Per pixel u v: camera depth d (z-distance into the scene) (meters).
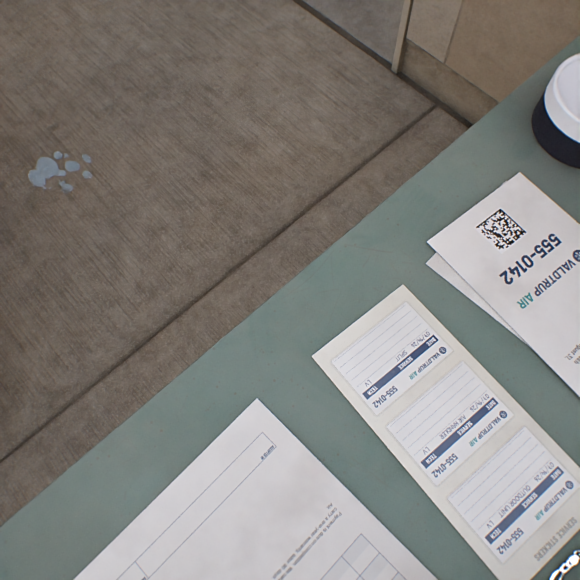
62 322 1.165
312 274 0.403
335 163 1.301
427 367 0.369
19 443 1.068
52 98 1.430
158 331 1.153
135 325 1.155
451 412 0.356
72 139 1.369
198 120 1.375
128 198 1.288
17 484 1.032
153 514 0.339
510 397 0.358
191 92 1.414
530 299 0.385
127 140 1.359
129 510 0.342
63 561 0.331
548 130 0.423
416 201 0.425
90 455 0.357
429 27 1.210
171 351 1.128
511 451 0.344
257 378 0.373
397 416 0.357
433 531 0.329
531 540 0.323
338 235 1.221
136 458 0.355
